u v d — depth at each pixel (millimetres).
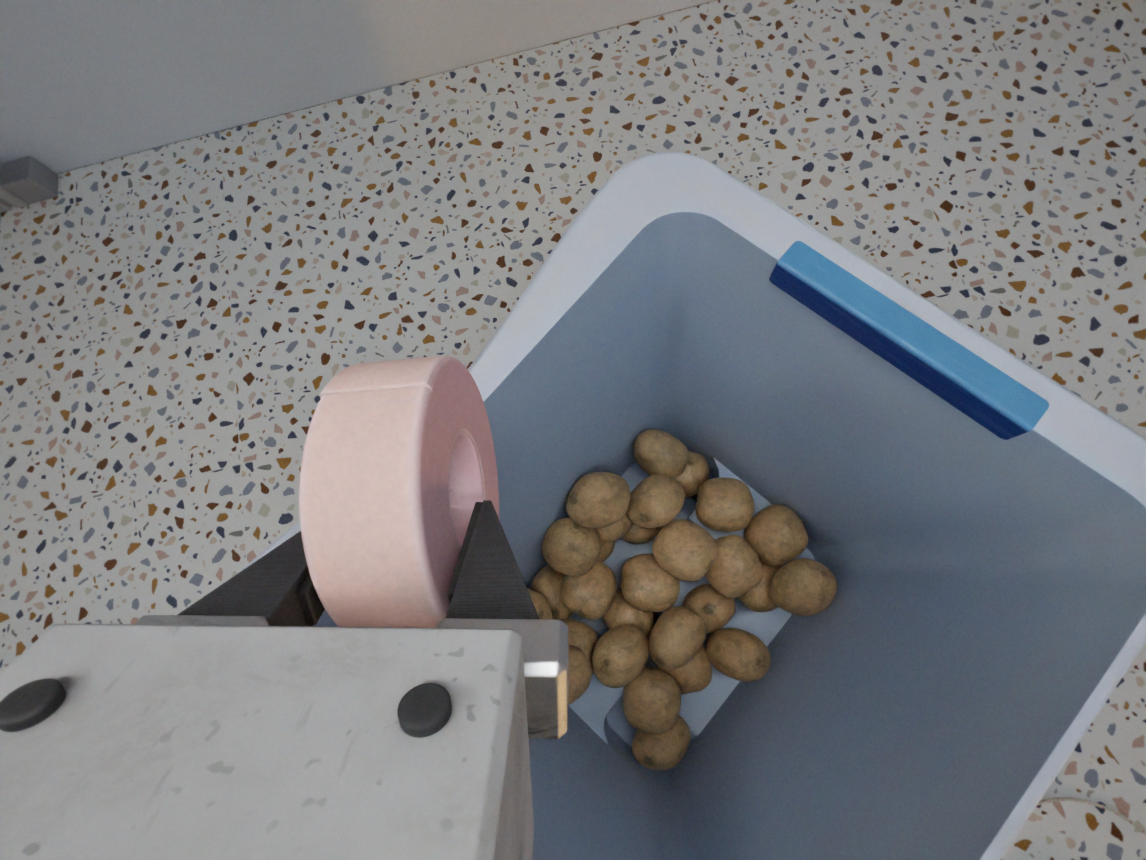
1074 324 560
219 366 638
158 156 722
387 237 660
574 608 456
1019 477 241
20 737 62
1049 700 204
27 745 61
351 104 714
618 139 664
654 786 452
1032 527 259
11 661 576
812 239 242
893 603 355
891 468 309
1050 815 463
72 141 693
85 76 623
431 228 657
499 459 289
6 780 58
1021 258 582
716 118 658
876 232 604
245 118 714
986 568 292
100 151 714
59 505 614
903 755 248
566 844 294
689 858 344
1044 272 576
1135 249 573
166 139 718
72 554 599
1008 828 184
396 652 72
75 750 60
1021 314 567
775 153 639
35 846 52
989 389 217
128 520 603
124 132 696
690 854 347
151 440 623
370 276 649
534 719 95
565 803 330
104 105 659
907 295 232
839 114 644
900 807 228
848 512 397
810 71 662
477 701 66
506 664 71
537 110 685
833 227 610
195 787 57
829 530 451
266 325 646
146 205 705
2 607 592
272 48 638
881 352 237
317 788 57
